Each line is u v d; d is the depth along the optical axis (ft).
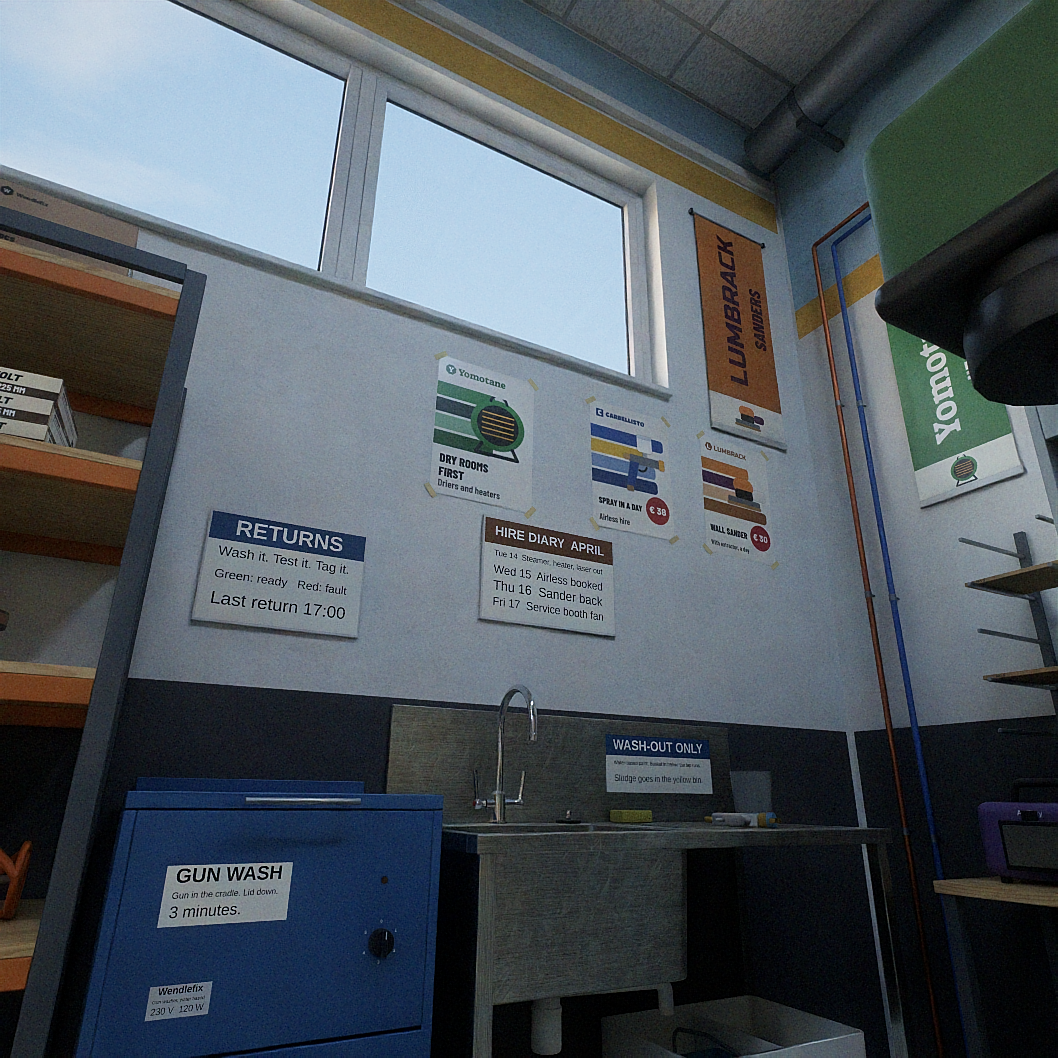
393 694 6.455
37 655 5.267
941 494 8.565
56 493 4.658
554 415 8.371
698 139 11.626
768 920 7.672
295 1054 3.869
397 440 7.263
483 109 9.660
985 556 8.028
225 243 6.896
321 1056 3.924
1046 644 7.254
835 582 9.746
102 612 5.550
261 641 6.049
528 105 9.833
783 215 11.977
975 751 7.750
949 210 0.855
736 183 11.777
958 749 7.912
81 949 4.884
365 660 6.426
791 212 11.819
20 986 3.356
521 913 4.616
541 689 7.196
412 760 6.293
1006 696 7.574
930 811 7.930
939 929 7.751
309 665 6.178
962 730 7.910
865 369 9.937
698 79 11.612
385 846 4.415
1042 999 6.812
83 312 4.880
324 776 5.965
